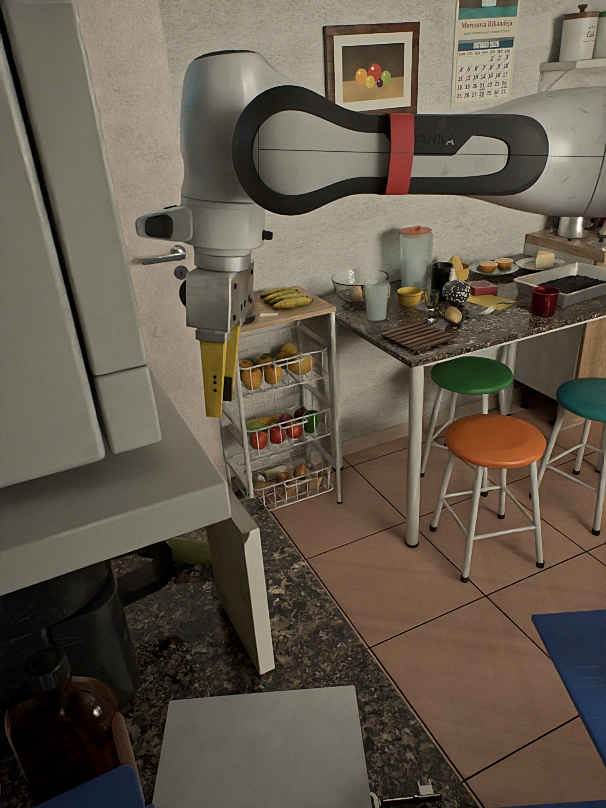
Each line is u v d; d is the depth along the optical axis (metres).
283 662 0.747
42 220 0.283
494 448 1.921
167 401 0.431
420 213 2.474
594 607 1.952
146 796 0.620
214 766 0.641
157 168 1.829
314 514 2.434
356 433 2.786
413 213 2.460
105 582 0.646
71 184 0.281
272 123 0.501
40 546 0.307
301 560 0.900
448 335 1.956
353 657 0.747
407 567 2.148
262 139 0.506
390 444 2.856
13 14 0.250
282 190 0.522
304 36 2.023
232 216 0.623
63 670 0.507
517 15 2.314
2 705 0.610
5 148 0.266
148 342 2.030
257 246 0.655
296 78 2.063
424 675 1.768
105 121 1.728
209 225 0.625
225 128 0.589
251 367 2.071
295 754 0.647
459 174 0.518
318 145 0.504
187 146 0.608
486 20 2.268
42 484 0.349
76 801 0.502
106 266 0.302
